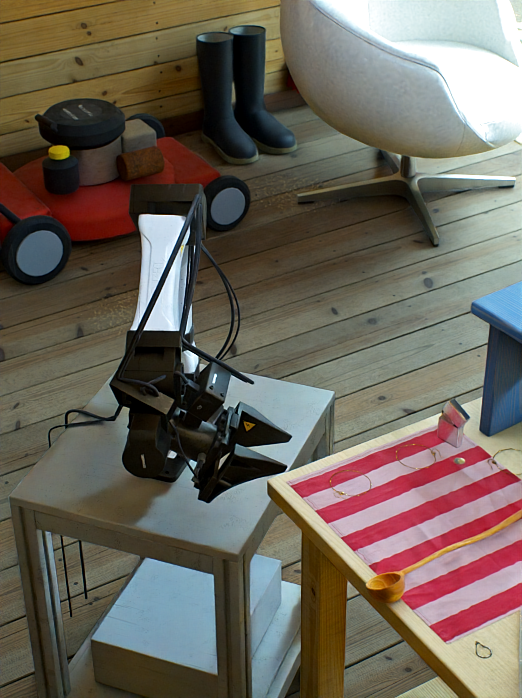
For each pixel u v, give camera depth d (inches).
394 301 136.97
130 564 103.18
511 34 154.93
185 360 73.85
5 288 140.28
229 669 75.72
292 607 90.64
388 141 140.37
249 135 171.65
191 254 71.20
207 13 168.22
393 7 157.02
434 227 148.04
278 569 88.58
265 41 166.85
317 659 75.23
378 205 155.99
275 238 149.20
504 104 143.65
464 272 142.03
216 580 71.79
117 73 165.64
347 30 134.97
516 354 71.49
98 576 102.06
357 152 168.95
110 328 133.39
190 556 71.68
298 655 87.56
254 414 70.05
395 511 68.20
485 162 165.89
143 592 86.40
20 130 162.38
